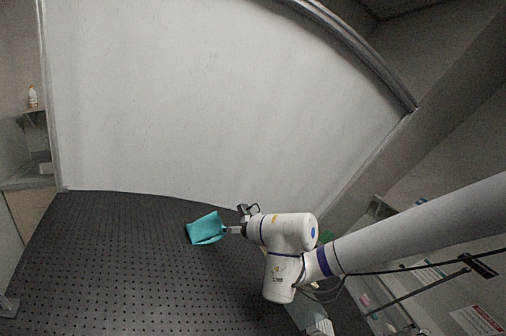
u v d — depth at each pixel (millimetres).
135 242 609
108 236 622
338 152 380
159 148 646
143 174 759
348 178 446
